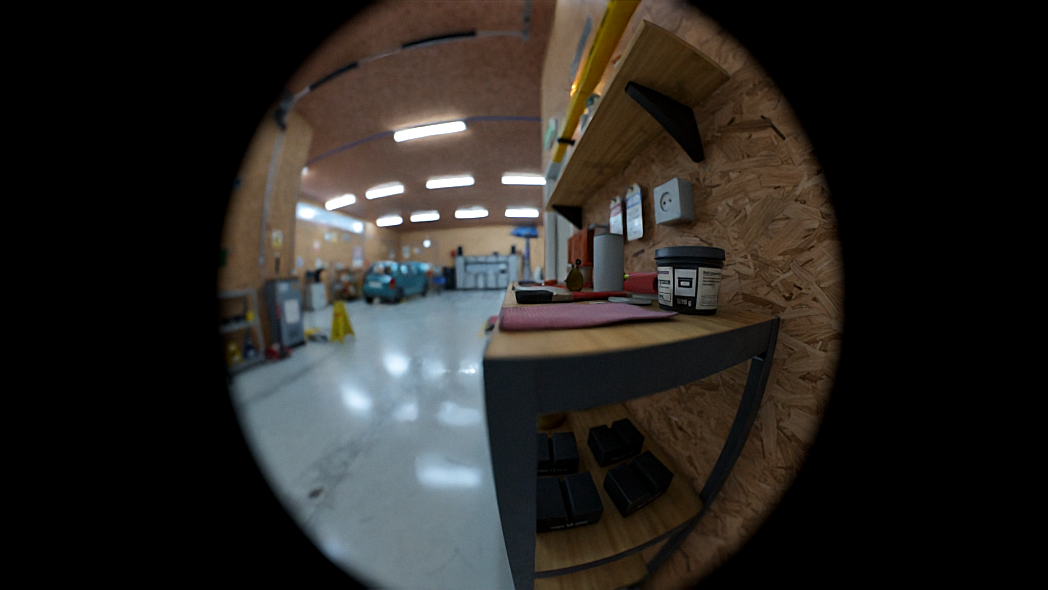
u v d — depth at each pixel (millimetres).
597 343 132
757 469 129
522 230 11431
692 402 308
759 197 165
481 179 5495
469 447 958
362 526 359
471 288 11607
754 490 118
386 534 373
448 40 1187
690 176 302
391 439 893
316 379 1237
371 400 1207
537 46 1495
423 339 2798
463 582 287
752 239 190
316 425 757
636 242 539
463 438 1024
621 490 249
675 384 130
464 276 11499
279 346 1293
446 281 11240
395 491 580
